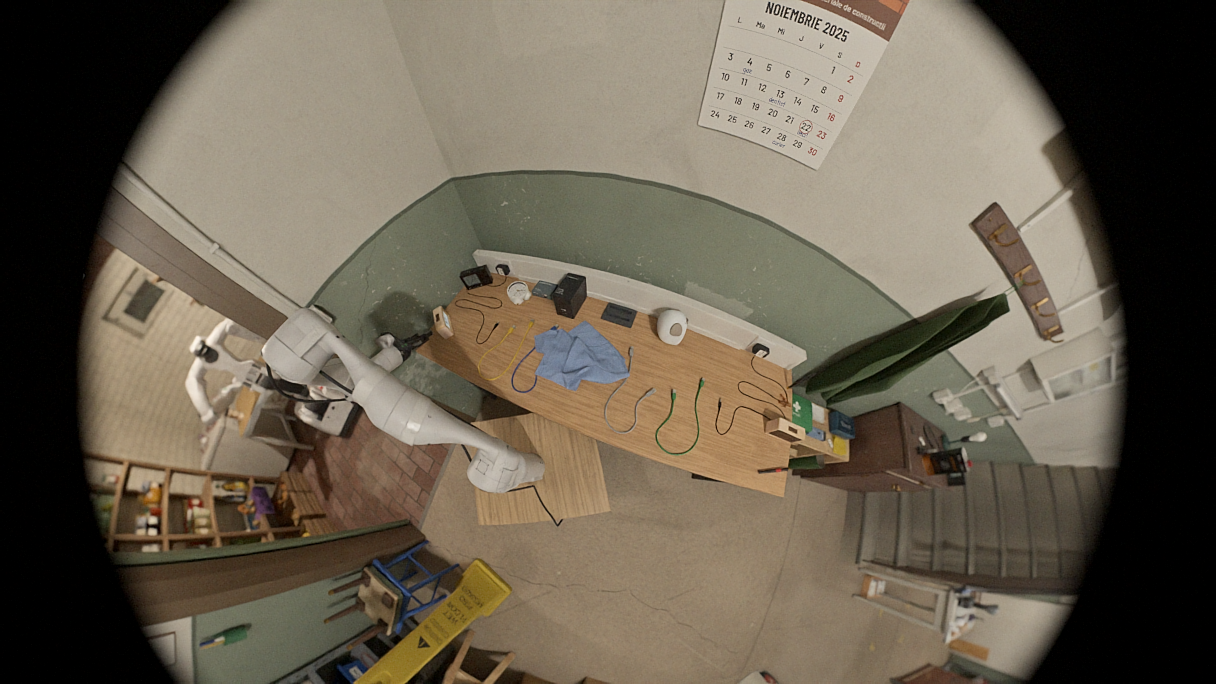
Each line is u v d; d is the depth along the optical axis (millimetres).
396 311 610
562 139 397
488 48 182
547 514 598
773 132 227
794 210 342
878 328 423
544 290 816
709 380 697
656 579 970
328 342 184
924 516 534
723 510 1135
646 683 631
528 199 607
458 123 364
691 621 827
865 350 494
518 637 773
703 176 384
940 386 358
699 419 643
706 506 1153
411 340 575
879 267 302
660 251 647
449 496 1143
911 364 340
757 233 446
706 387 687
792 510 1086
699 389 675
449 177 551
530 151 443
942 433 450
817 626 653
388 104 222
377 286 501
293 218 187
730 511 1128
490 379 687
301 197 182
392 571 714
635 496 1195
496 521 578
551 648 753
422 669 441
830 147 188
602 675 669
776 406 653
